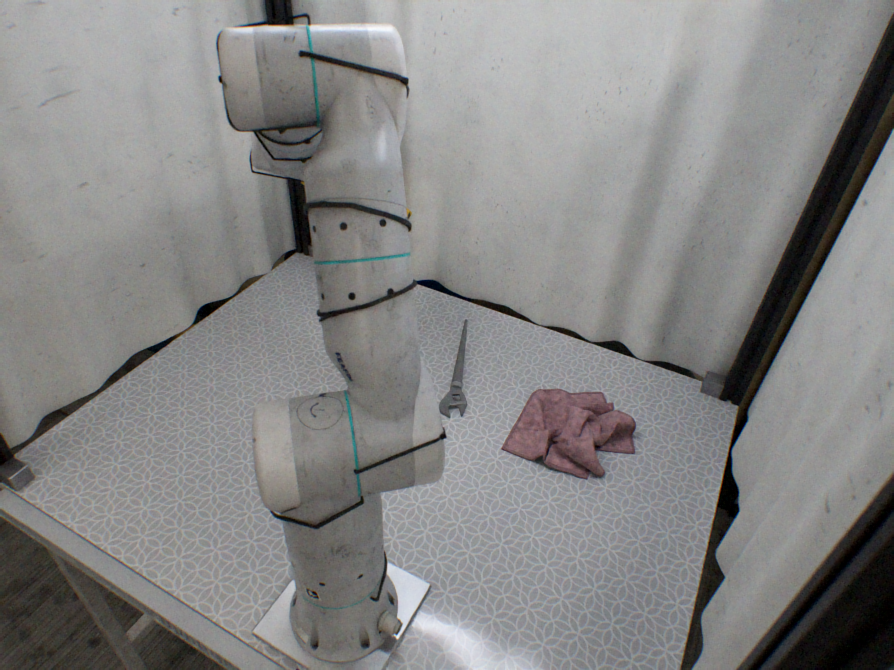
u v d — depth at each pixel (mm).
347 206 597
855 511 524
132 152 1167
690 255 1219
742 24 976
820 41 945
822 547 567
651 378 1352
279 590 951
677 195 1181
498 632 913
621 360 1395
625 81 1108
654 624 930
